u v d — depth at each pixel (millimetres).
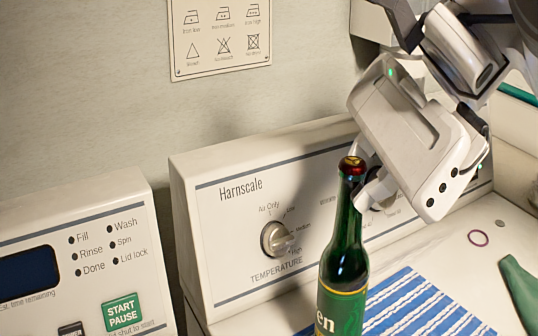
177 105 747
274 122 861
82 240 498
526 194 878
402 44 399
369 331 573
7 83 586
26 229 465
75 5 607
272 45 805
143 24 672
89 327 506
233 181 590
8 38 567
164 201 791
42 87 618
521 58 364
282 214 630
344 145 676
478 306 605
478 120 353
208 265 579
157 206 787
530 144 1043
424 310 601
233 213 593
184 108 755
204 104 772
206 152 624
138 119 718
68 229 489
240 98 806
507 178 941
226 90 786
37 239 472
